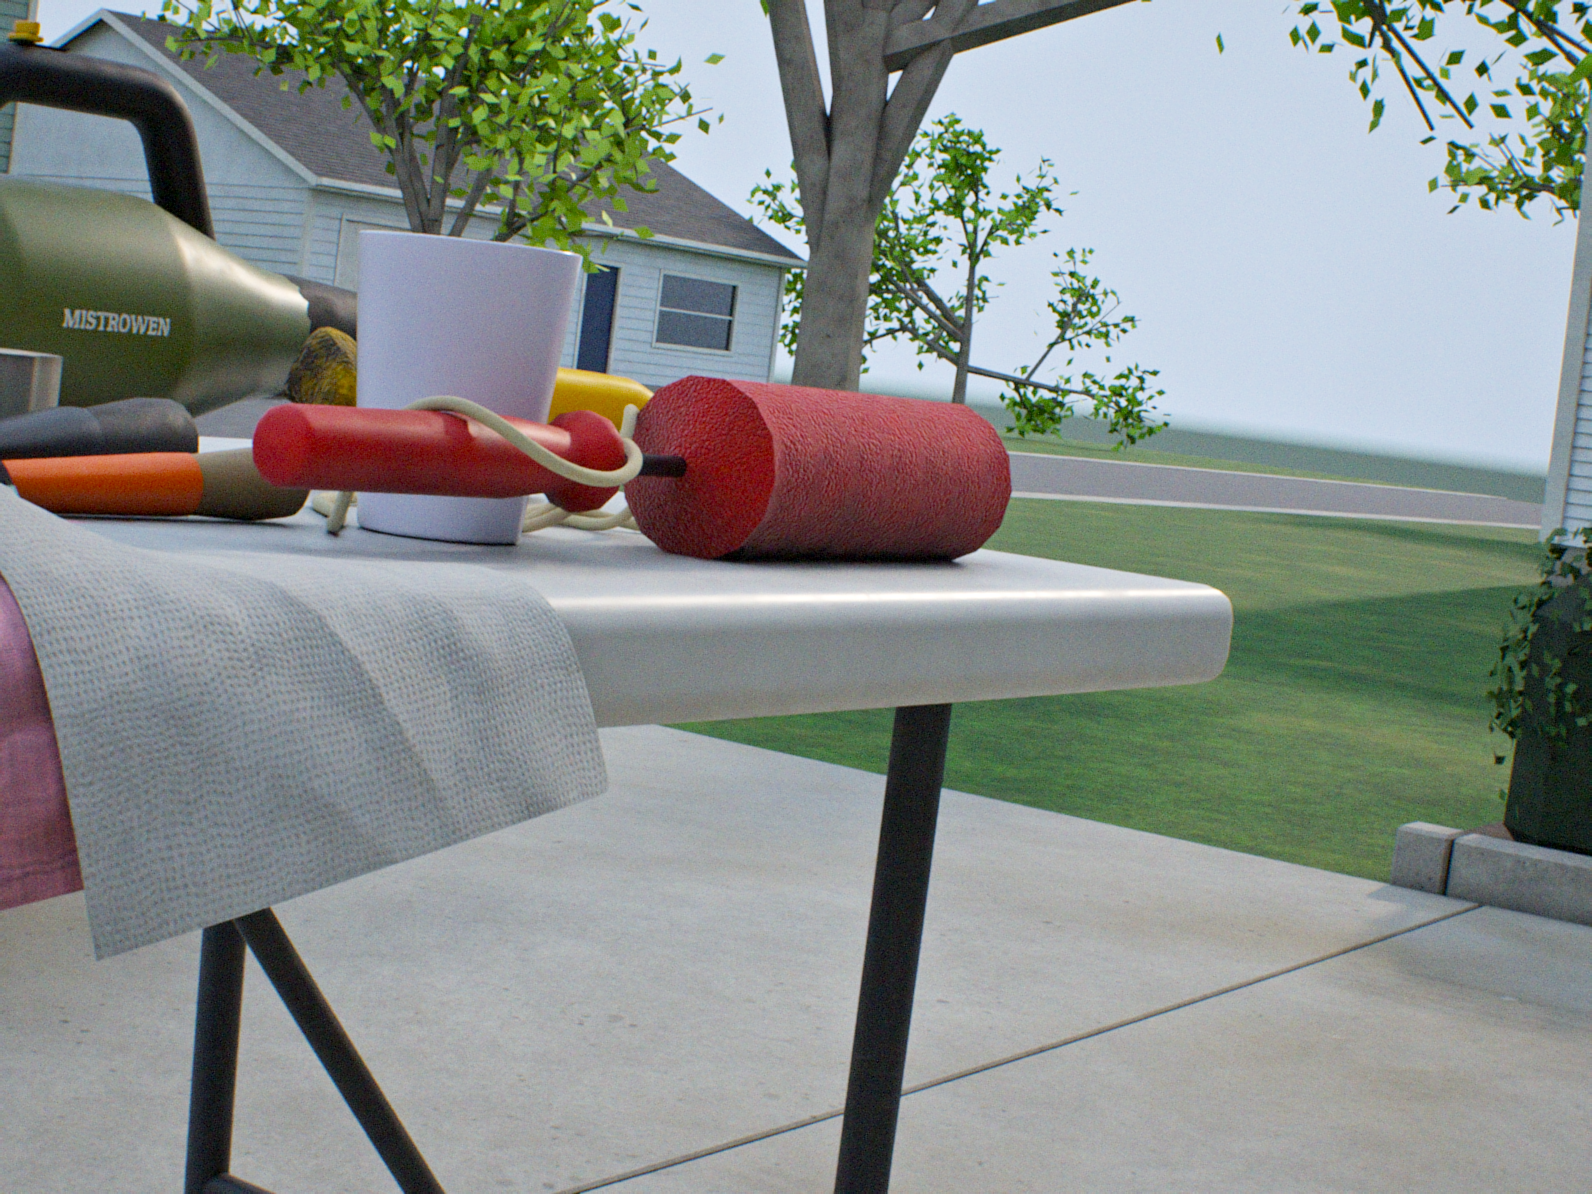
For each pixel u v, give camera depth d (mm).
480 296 860
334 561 730
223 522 853
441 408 816
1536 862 4528
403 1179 1186
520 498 892
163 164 1137
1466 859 4606
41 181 1071
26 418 853
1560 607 4764
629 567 863
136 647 608
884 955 1105
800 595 858
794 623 848
